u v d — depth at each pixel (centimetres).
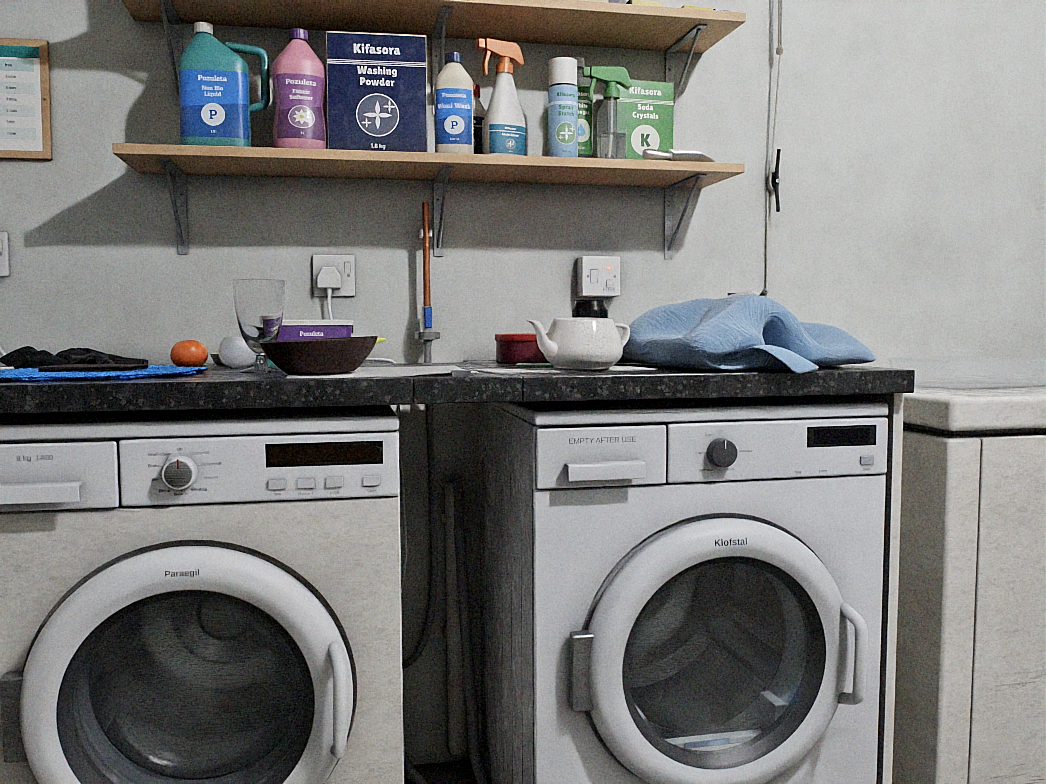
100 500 123.2
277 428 127.7
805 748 144.2
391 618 133.4
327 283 185.9
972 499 153.1
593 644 136.8
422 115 174.7
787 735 144.2
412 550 196.6
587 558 139.1
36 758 120.3
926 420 157.4
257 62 183.0
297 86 168.3
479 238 194.8
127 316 181.3
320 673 127.2
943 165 216.5
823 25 207.6
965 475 152.5
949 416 151.5
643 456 139.2
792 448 144.5
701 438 141.2
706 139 203.7
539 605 138.1
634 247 202.1
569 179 191.1
